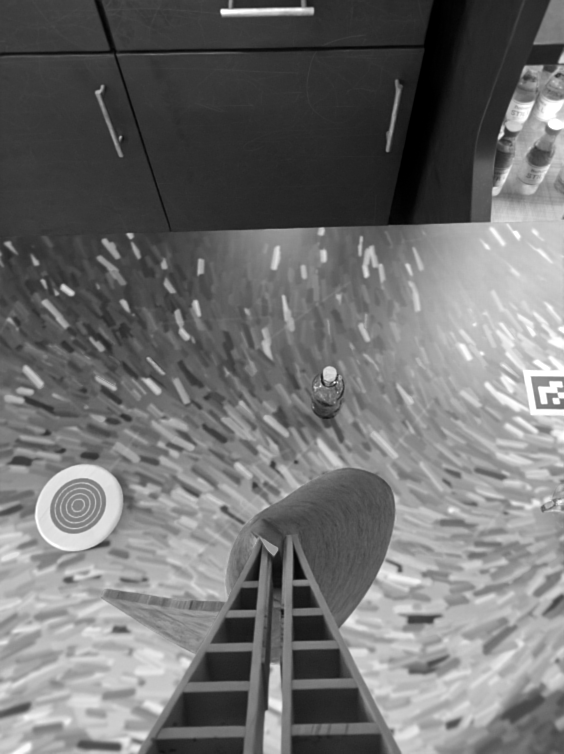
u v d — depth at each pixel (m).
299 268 0.815
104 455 0.699
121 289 0.803
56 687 0.592
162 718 0.146
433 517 0.662
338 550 0.297
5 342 0.768
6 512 0.670
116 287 0.804
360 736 0.141
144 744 0.140
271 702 0.584
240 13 0.978
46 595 0.630
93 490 0.670
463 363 0.747
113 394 0.734
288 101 1.186
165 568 0.641
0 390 0.738
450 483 0.679
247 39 1.063
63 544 0.644
